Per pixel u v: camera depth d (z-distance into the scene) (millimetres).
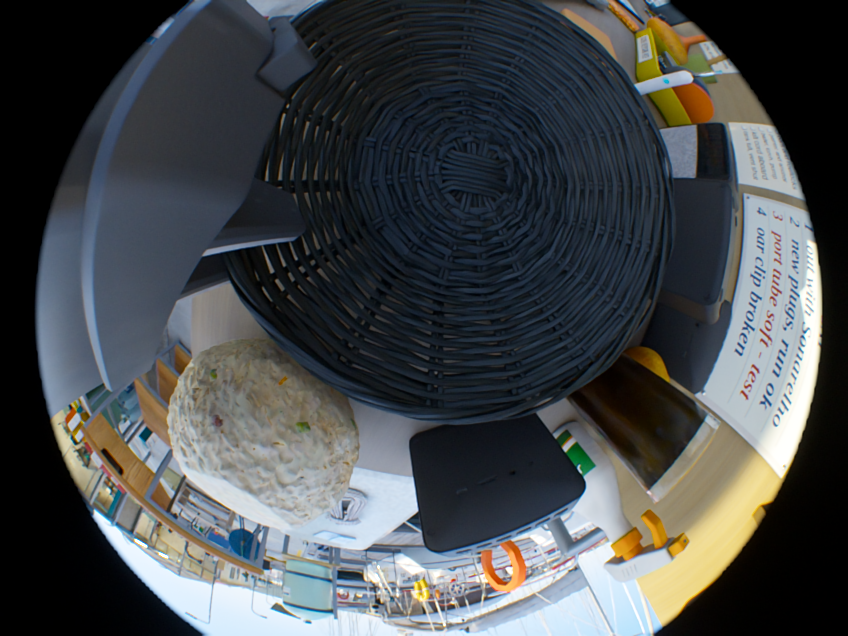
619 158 93
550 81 81
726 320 91
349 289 105
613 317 112
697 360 124
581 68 63
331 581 769
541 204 132
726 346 120
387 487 601
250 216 51
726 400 97
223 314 126
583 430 208
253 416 62
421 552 2610
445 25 56
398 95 96
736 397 81
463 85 97
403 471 207
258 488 52
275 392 74
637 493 168
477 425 175
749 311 84
